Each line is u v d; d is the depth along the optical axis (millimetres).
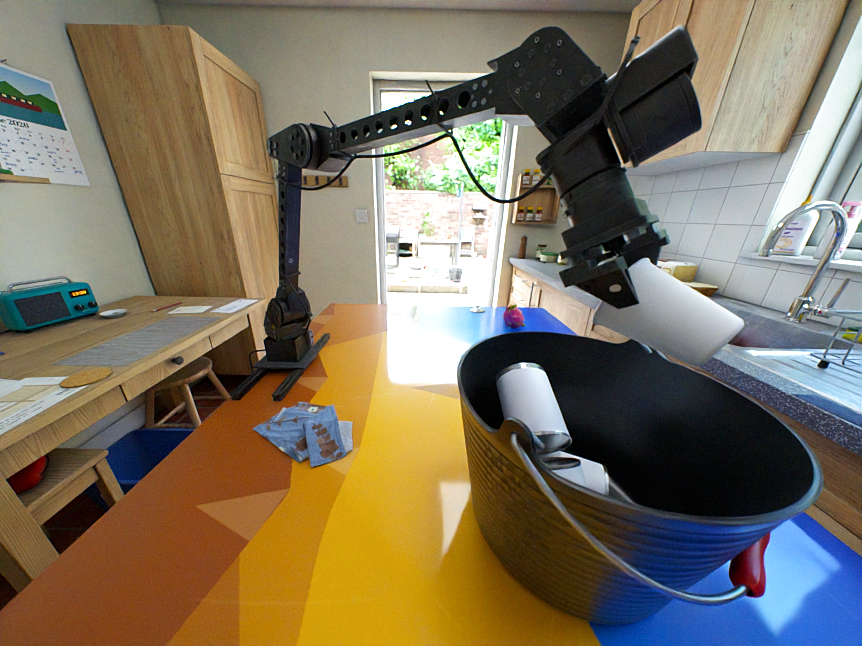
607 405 471
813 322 903
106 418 1504
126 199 1552
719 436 337
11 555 657
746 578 232
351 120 1945
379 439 550
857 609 321
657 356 417
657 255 295
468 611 313
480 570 350
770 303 1054
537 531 264
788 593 334
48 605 311
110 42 1306
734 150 1019
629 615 282
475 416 285
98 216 1447
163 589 326
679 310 240
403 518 408
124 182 1521
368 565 353
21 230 1171
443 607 316
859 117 933
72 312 1215
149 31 1290
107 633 292
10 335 1080
